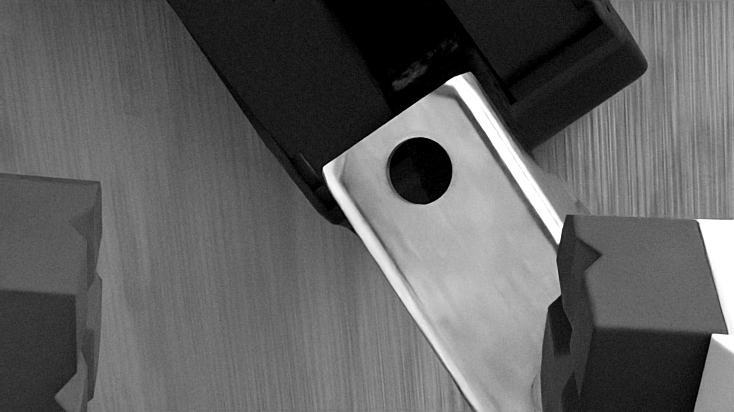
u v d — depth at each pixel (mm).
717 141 236
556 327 147
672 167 237
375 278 242
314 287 243
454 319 172
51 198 135
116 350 246
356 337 245
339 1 219
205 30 208
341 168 172
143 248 241
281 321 244
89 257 137
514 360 171
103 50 232
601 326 129
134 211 239
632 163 237
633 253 137
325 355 246
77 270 128
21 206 133
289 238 241
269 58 210
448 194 171
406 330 245
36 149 236
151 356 246
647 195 239
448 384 248
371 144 172
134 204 239
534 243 170
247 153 237
